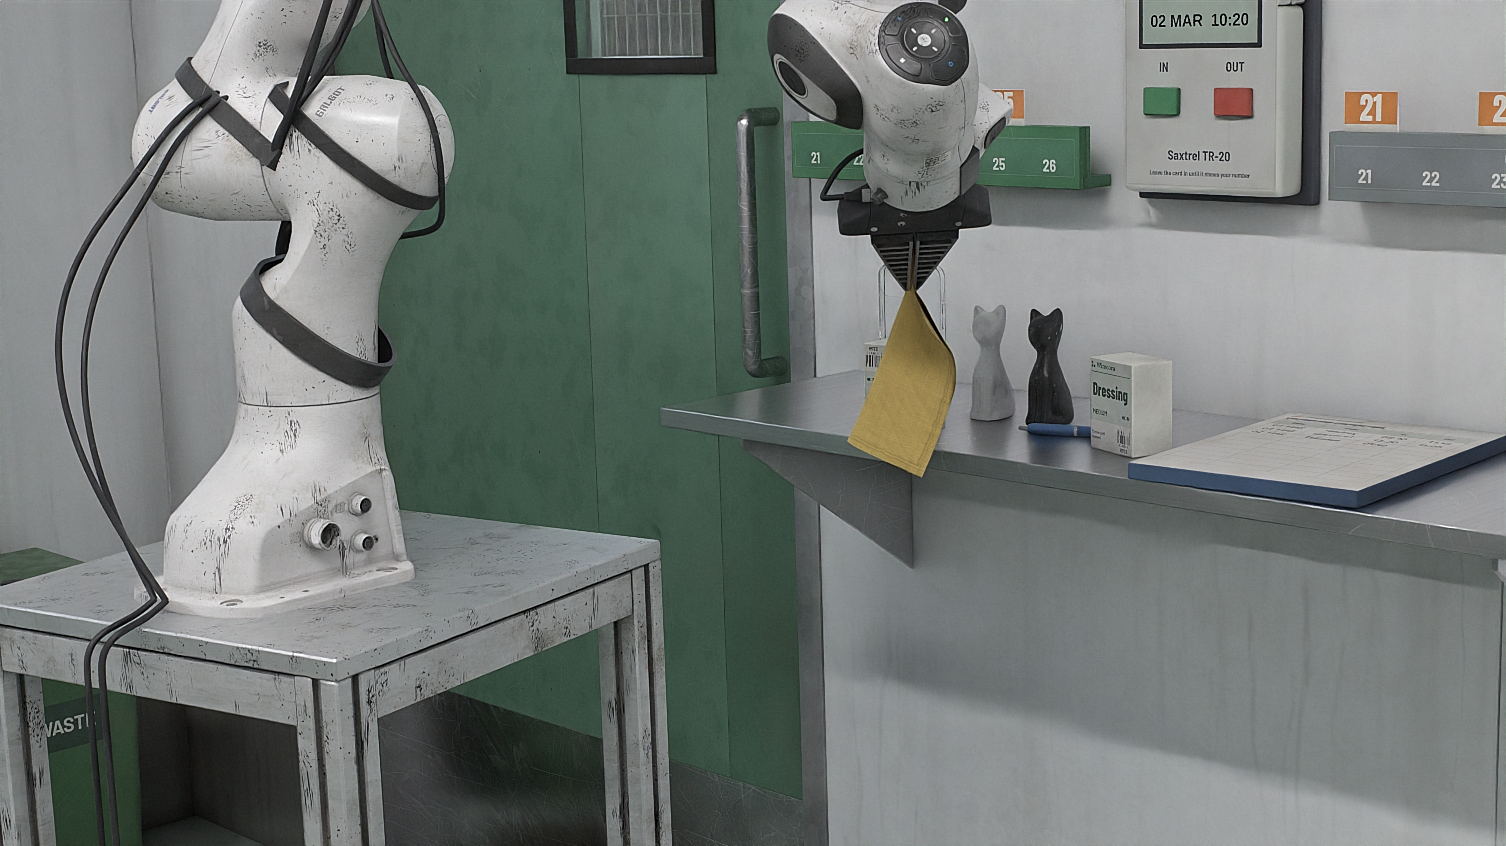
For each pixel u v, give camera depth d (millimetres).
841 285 2610
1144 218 2296
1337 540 2192
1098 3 2297
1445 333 2078
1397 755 2180
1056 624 2457
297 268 1735
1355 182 2057
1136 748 2405
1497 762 2109
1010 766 2535
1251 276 2217
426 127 1720
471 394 3244
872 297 2578
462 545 1899
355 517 1773
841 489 2492
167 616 1702
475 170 3160
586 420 3069
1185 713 2352
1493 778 2112
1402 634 2157
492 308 3179
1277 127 2109
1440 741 2145
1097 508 2394
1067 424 2235
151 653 1674
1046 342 2208
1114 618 2400
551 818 3256
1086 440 2152
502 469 3218
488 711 3326
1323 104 2133
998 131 1882
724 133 2798
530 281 3111
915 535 2585
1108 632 2408
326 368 1755
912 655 2617
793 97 1825
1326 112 2132
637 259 2947
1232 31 2126
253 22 1738
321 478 1752
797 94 1817
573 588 1799
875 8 1750
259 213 1763
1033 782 2514
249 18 1737
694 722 3004
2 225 3517
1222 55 2138
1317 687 2233
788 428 2271
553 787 3241
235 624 1674
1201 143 2169
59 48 3551
